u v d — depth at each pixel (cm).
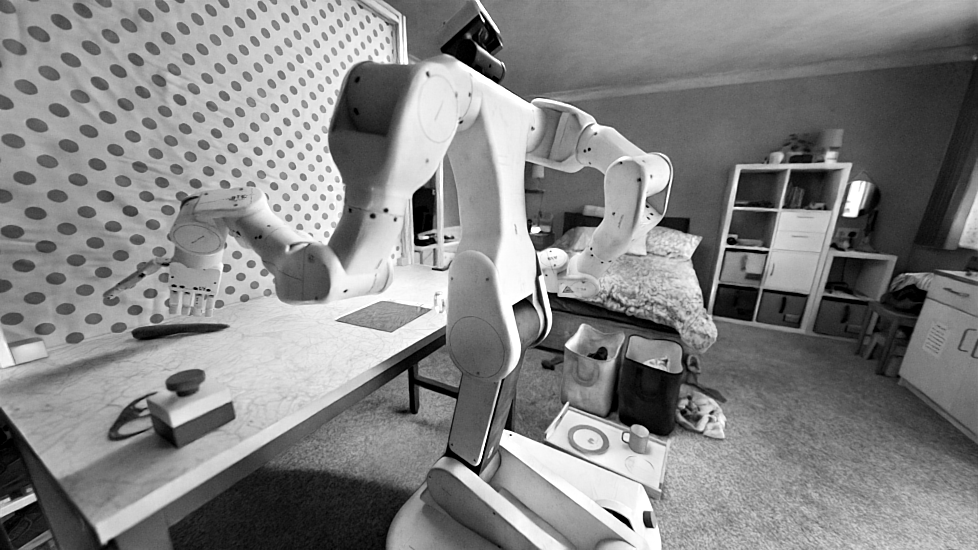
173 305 70.7
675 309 192.8
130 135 71.6
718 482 136.0
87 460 39.6
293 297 49.1
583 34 242.8
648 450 148.9
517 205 65.6
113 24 67.3
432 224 334.0
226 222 59.8
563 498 80.9
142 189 74.5
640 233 70.3
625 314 211.0
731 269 307.6
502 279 61.0
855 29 223.6
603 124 371.1
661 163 65.6
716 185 333.9
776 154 278.6
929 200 247.8
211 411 44.6
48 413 47.5
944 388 177.9
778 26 223.3
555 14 217.2
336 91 114.0
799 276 286.6
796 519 120.6
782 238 286.7
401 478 134.2
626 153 65.1
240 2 86.1
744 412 181.9
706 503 126.3
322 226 116.1
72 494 35.1
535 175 401.2
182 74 77.9
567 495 80.1
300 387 55.8
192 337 73.4
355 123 46.6
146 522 36.3
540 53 277.1
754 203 298.8
